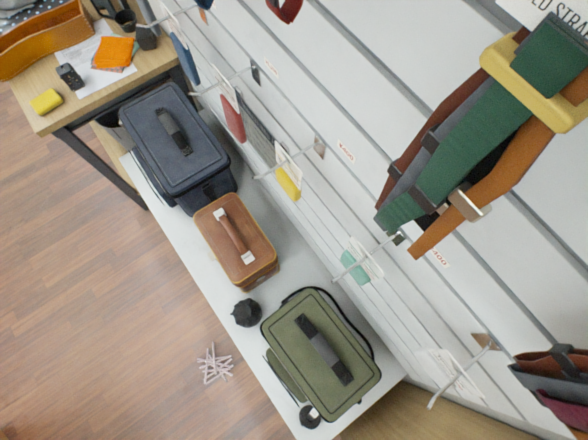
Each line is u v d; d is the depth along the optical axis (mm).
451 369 429
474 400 613
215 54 721
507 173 170
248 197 1196
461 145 174
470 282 391
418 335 670
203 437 1437
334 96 407
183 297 1630
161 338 1568
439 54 245
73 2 1074
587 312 266
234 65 657
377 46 294
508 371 437
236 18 515
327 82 401
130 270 1670
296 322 829
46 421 1449
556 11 116
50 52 1092
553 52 118
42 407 1466
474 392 407
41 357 1534
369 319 964
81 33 1092
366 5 276
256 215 1174
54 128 1028
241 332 1048
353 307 1076
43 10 1163
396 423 912
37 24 1071
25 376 1507
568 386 225
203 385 1504
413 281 533
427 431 766
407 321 678
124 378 1510
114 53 1083
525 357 287
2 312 1597
